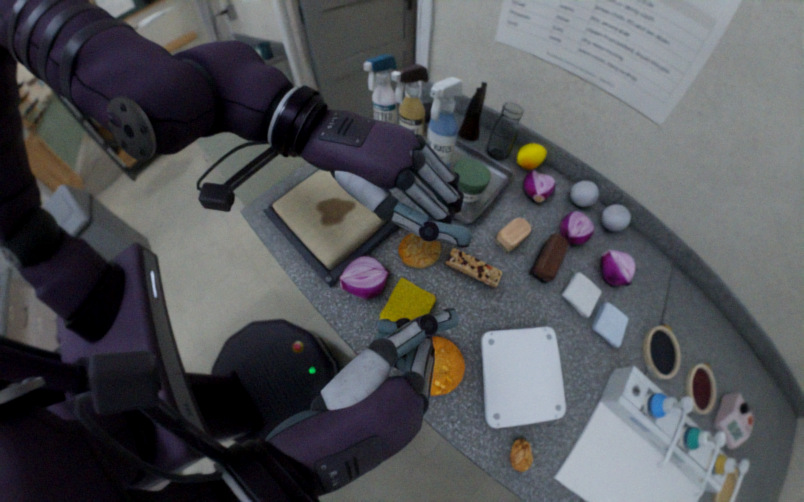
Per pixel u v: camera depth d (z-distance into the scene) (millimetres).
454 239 196
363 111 1754
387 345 161
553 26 371
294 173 588
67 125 2160
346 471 110
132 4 1085
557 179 575
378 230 495
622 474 253
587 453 284
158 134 119
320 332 1264
